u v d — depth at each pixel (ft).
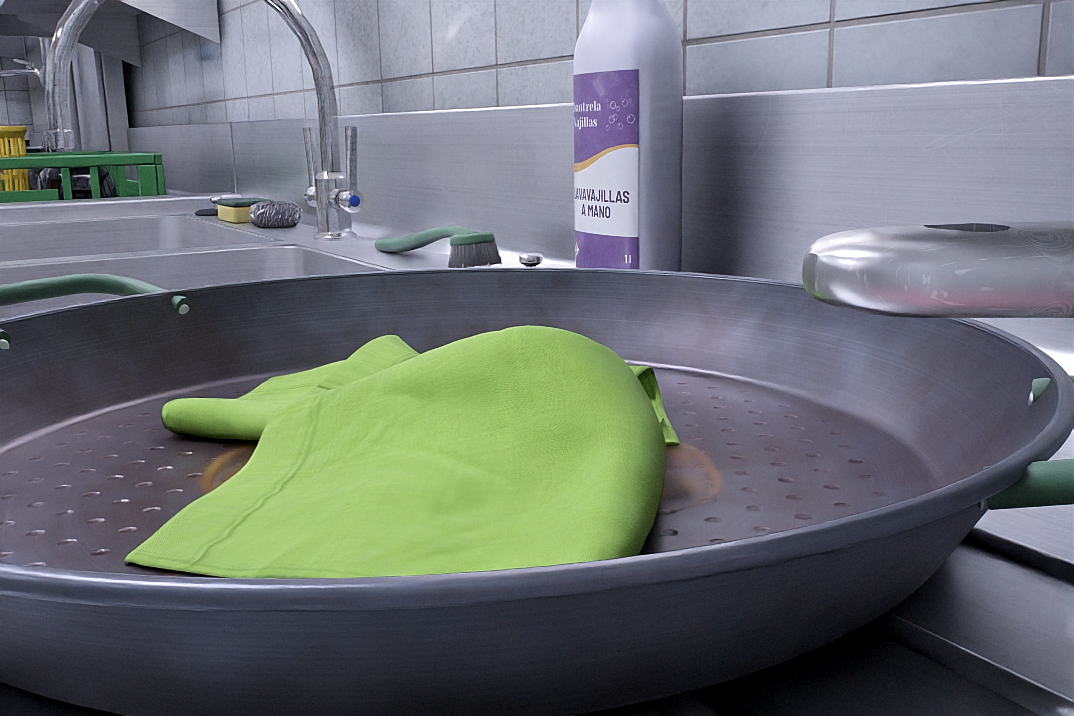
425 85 3.923
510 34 3.341
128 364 1.622
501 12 3.372
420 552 0.954
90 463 1.315
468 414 1.170
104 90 8.674
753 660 0.762
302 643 0.637
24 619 0.668
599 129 2.401
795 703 0.781
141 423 1.493
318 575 0.926
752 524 1.070
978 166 1.844
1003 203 1.811
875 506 1.113
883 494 1.148
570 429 1.089
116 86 8.682
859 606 0.794
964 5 1.926
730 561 0.628
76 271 3.695
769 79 2.379
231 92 6.199
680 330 1.775
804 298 1.641
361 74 4.445
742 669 0.765
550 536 0.939
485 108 3.370
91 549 1.041
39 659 0.710
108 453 1.355
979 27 1.906
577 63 2.455
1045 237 0.429
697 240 2.534
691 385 1.646
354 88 4.533
